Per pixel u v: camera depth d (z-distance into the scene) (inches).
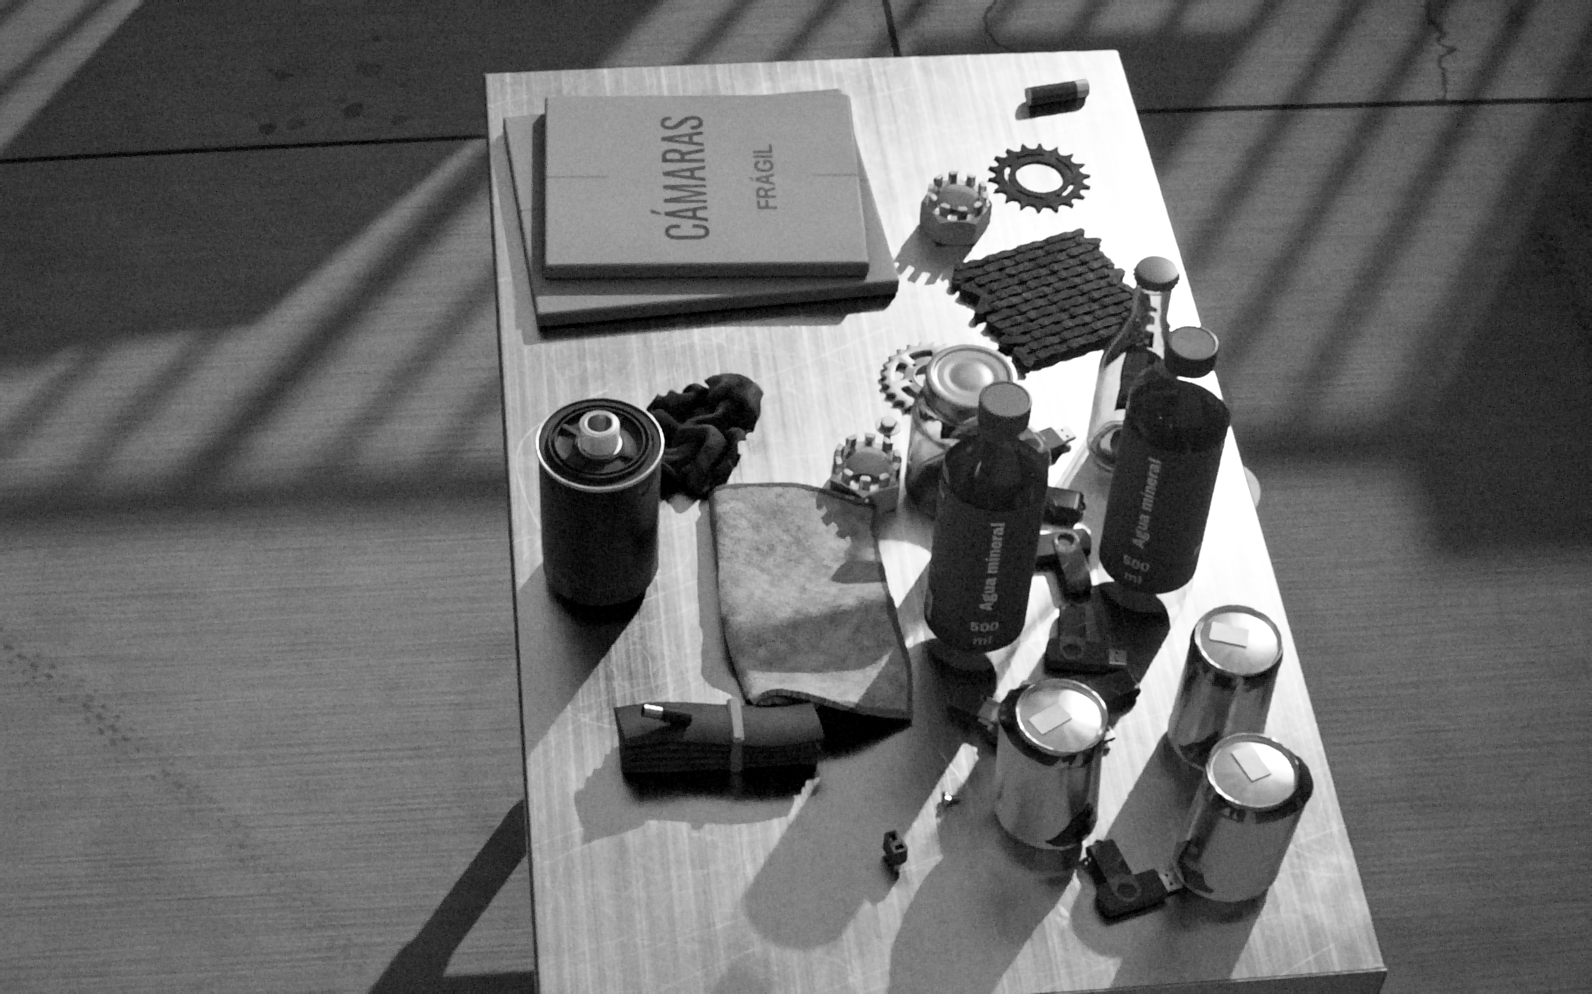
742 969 64.48
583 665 70.42
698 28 140.52
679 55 139.07
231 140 134.61
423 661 113.29
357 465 120.43
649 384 76.99
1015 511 65.78
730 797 67.74
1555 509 119.24
